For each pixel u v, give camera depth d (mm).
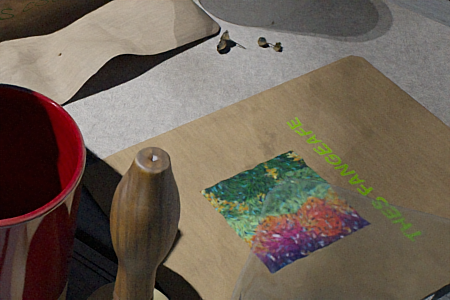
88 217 483
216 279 452
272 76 557
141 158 300
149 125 527
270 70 561
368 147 514
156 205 304
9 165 431
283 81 554
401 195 489
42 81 548
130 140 518
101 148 514
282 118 530
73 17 599
